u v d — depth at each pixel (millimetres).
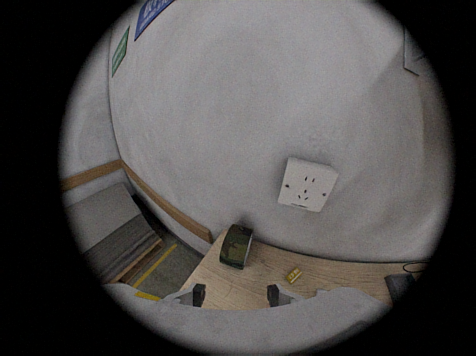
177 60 197
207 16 134
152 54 215
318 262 243
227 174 263
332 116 148
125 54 272
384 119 115
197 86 207
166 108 266
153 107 290
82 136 408
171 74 218
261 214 273
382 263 194
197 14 134
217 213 345
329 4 72
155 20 160
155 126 318
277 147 198
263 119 189
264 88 168
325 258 263
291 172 168
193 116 239
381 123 119
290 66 141
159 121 299
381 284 127
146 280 423
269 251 283
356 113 132
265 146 205
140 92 299
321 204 169
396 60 71
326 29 96
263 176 230
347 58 106
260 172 229
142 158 476
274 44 133
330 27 93
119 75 355
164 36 178
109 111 621
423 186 103
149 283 414
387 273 147
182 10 134
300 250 282
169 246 773
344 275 190
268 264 244
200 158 278
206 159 271
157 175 446
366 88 112
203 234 428
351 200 180
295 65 138
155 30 176
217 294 157
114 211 480
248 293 170
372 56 87
